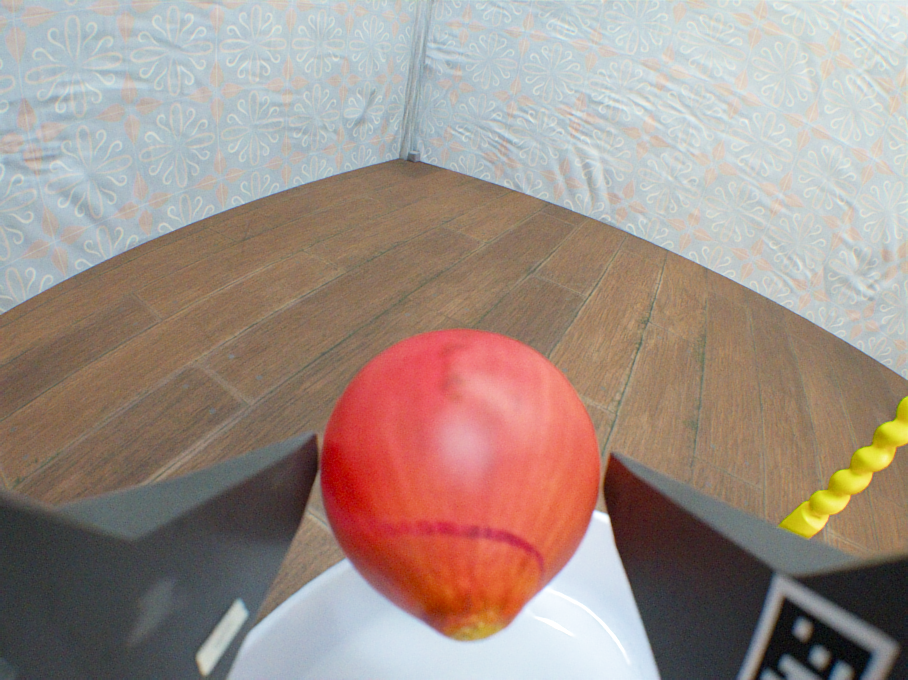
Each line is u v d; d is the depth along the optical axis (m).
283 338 0.334
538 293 0.449
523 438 0.077
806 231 0.495
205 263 0.408
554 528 0.076
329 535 0.214
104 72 0.288
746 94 0.455
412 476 0.074
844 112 0.381
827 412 0.362
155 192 0.413
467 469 0.073
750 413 0.343
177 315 0.336
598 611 0.187
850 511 0.255
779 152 0.468
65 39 0.234
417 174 0.727
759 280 0.574
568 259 0.531
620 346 0.395
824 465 0.297
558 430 0.082
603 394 0.337
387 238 0.501
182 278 0.381
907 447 0.330
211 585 0.054
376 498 0.075
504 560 0.070
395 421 0.079
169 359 0.293
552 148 0.662
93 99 0.293
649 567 0.069
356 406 0.087
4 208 0.259
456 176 0.749
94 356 0.279
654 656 0.061
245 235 0.467
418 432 0.077
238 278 0.393
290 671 0.136
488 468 0.074
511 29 0.584
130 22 0.280
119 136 0.340
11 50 0.195
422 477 0.073
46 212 0.303
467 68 0.658
